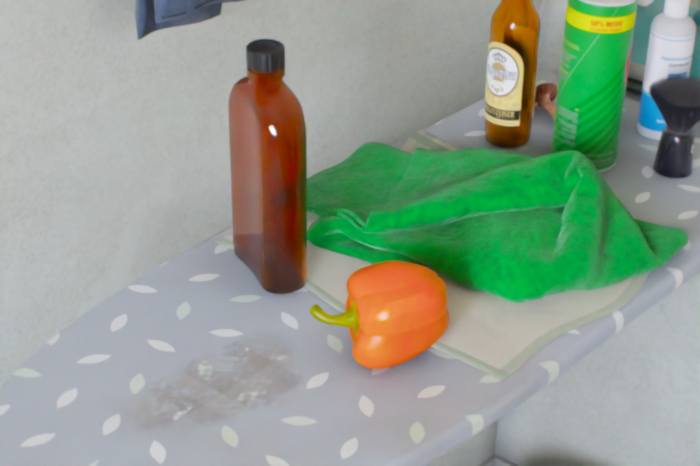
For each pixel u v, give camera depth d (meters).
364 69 1.837
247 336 1.327
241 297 1.379
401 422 1.231
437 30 1.924
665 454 2.228
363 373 1.287
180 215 1.675
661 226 1.476
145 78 1.561
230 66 1.653
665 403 2.195
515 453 2.419
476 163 1.526
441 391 1.269
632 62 1.790
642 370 2.200
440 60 1.952
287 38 1.709
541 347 1.327
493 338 1.336
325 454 1.193
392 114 1.913
